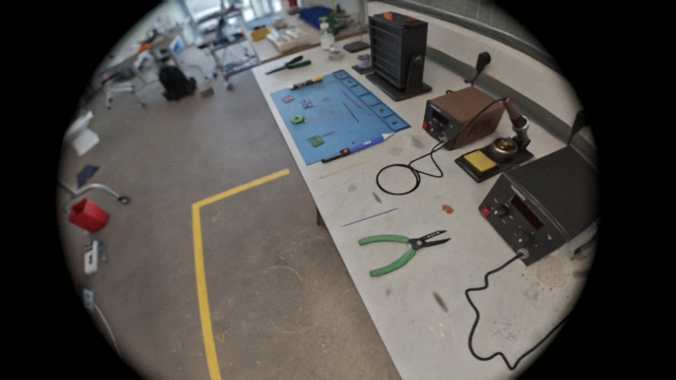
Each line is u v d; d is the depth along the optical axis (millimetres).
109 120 2933
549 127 536
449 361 307
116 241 1538
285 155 1753
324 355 953
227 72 2514
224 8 2186
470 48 580
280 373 932
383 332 348
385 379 861
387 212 473
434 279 382
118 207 1754
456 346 317
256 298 1152
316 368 926
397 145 581
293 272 1204
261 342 1022
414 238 424
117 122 2802
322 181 552
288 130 688
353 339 975
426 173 510
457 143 518
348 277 1142
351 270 416
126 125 2663
